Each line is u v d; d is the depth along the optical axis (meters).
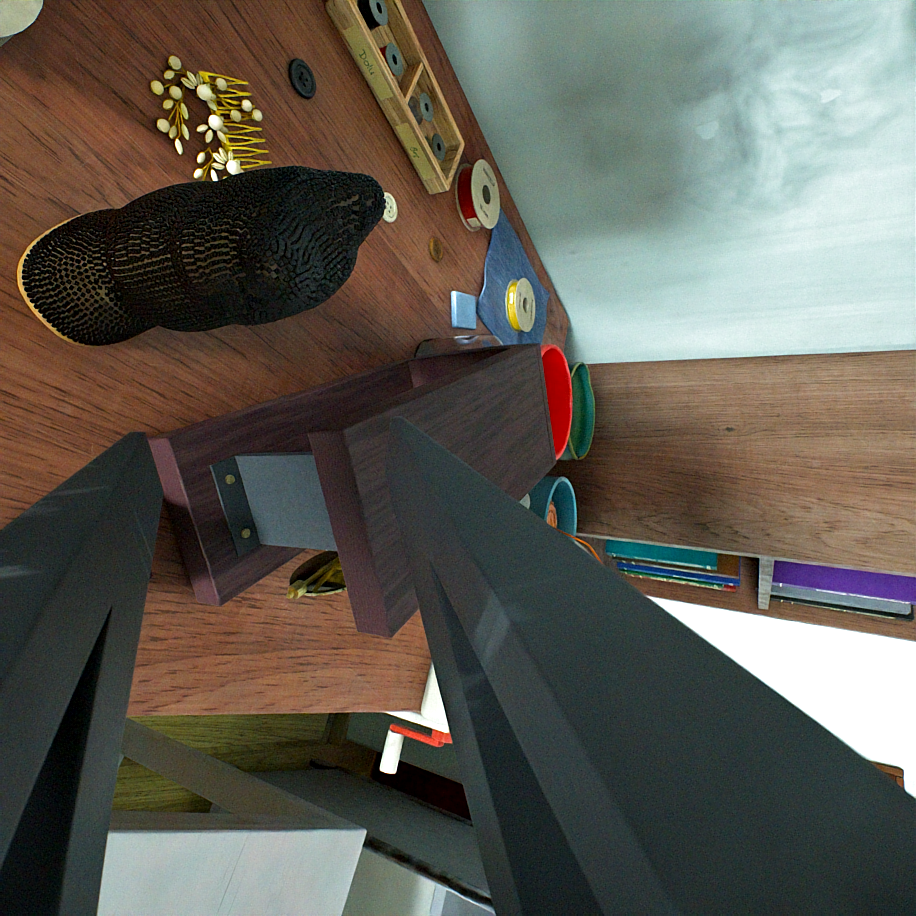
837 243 0.611
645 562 1.122
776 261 0.653
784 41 0.441
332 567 0.275
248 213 0.165
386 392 0.393
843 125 0.492
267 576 0.327
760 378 0.794
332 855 0.560
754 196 0.578
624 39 0.464
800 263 0.649
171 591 0.274
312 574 0.276
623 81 0.496
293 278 0.160
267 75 0.319
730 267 0.678
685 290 0.733
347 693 0.394
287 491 0.268
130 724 0.783
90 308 0.217
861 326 0.726
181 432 0.258
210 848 0.434
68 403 0.232
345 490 0.206
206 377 0.288
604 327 0.850
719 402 0.804
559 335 0.791
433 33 0.474
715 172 0.561
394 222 0.430
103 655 0.050
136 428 0.257
